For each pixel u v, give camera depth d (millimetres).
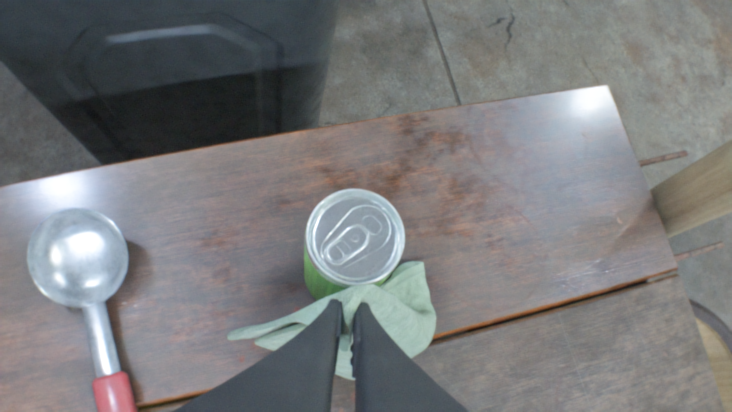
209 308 358
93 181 374
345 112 1358
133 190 376
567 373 377
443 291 384
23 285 343
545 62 1498
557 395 371
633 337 393
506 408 364
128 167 381
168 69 758
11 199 360
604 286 403
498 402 364
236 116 929
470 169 418
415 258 389
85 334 340
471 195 411
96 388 316
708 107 1542
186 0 633
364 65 1411
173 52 724
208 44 724
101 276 350
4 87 1252
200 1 640
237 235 376
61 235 342
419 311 363
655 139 1471
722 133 1519
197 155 391
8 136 1214
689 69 1579
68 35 640
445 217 403
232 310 360
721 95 1567
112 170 378
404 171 410
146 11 634
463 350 373
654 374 386
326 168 402
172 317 352
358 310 186
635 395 379
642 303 403
